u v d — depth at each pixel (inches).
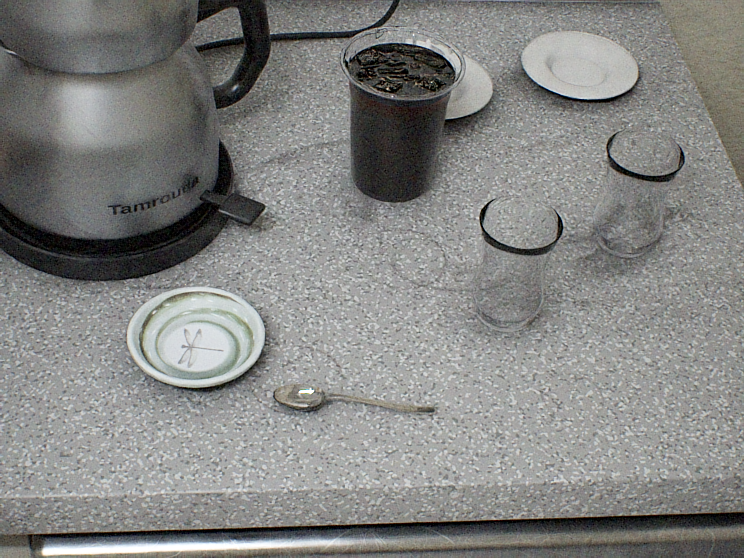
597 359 40.63
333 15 53.09
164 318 39.94
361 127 43.48
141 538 37.93
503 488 37.14
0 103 39.79
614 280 43.20
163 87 39.55
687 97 50.76
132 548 37.76
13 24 37.33
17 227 41.71
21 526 36.34
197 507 36.48
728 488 38.05
